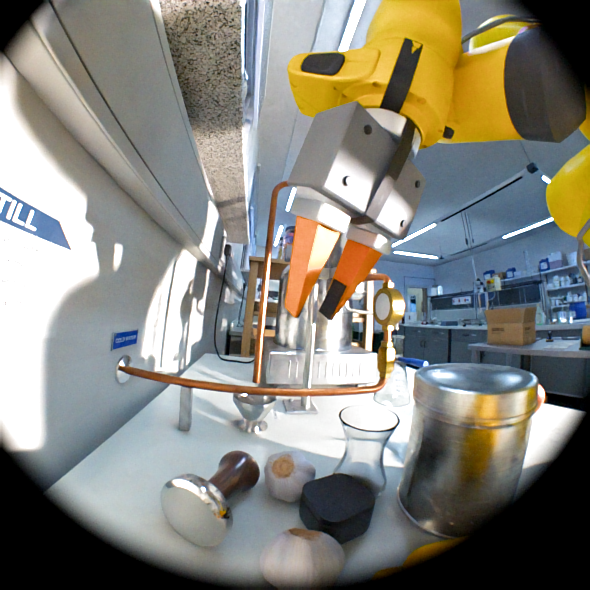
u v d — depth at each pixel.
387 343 0.300
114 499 0.090
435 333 3.044
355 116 0.109
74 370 0.154
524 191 2.410
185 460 0.171
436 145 2.113
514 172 2.119
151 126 0.200
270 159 2.805
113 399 0.215
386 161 0.130
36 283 0.117
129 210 0.254
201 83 0.292
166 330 0.415
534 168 1.461
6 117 0.069
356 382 0.469
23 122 0.083
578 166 0.127
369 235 0.161
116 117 0.142
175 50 0.231
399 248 5.907
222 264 0.816
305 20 1.124
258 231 5.587
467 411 0.102
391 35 0.106
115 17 0.093
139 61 0.143
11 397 0.078
